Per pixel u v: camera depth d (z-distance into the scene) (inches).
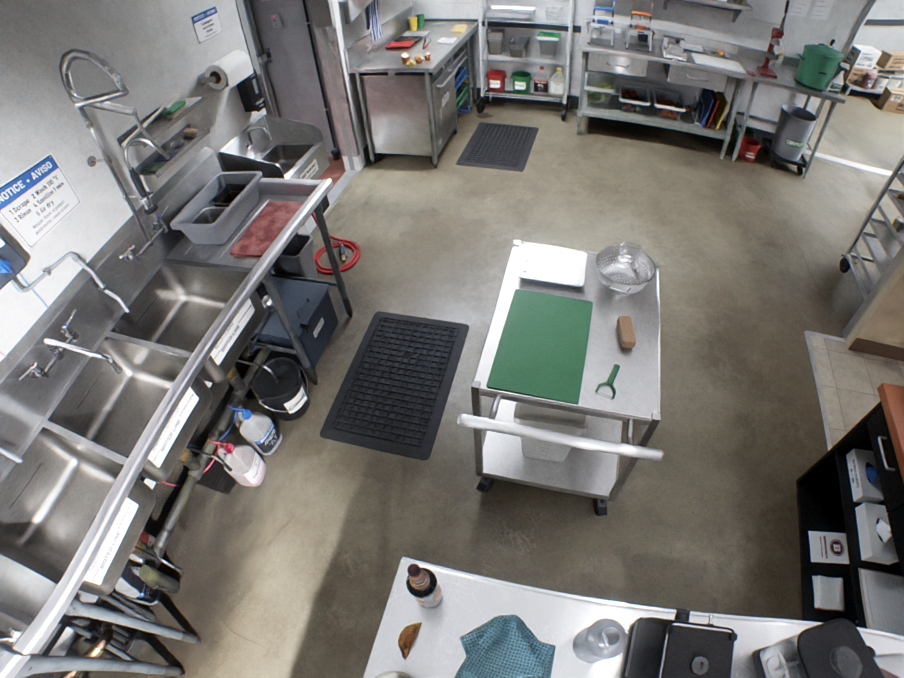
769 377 98.45
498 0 157.51
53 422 58.27
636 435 91.87
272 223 83.55
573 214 137.76
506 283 72.77
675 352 104.29
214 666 65.97
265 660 67.29
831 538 69.67
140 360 71.48
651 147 164.33
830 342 103.74
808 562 67.78
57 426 57.54
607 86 156.04
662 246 127.64
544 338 65.01
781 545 74.71
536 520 82.37
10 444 53.39
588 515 82.33
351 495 86.71
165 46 68.50
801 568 67.93
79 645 66.48
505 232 133.26
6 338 52.88
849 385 95.30
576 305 68.63
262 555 79.29
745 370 100.08
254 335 99.17
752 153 156.32
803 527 71.90
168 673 60.31
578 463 80.97
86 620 65.29
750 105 139.99
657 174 151.93
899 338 93.86
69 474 62.29
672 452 88.97
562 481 79.06
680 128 156.23
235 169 94.06
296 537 81.57
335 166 162.65
